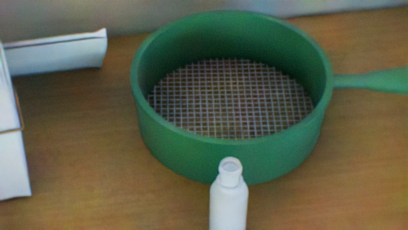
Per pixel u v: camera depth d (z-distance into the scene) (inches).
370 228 20.49
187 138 20.35
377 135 22.66
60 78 24.28
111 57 24.91
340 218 20.70
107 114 23.25
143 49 22.57
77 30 25.50
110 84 24.09
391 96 23.71
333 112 23.27
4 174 20.50
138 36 25.57
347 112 23.27
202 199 21.14
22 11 24.71
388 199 21.12
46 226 20.56
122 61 24.78
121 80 24.21
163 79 24.12
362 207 20.94
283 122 23.01
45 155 22.19
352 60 24.78
